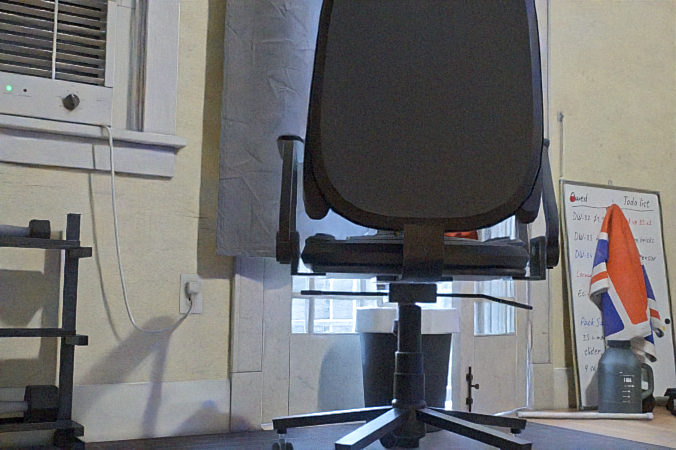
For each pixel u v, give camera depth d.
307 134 1.677
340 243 1.763
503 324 2.976
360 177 1.661
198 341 2.454
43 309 2.236
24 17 2.218
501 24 1.647
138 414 2.330
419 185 1.662
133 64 2.457
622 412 2.938
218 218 2.426
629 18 3.540
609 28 3.472
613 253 3.252
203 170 2.498
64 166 2.274
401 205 1.664
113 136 2.315
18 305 2.204
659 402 3.109
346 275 1.899
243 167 2.490
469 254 1.745
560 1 3.333
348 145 1.658
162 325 2.401
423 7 1.645
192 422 2.409
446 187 1.662
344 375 2.702
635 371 2.958
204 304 2.471
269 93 2.539
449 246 1.751
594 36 3.422
